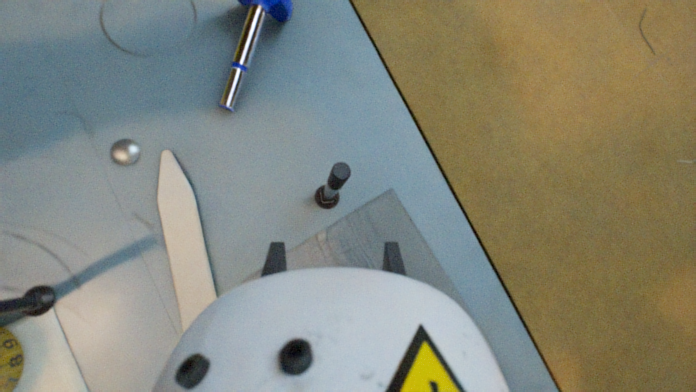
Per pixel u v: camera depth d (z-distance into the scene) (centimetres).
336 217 22.0
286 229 21.4
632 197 25.9
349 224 22.0
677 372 24.0
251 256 20.8
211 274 20.1
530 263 23.6
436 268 22.4
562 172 25.3
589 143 26.1
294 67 23.3
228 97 21.1
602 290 24.2
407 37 25.1
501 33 26.5
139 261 19.7
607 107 26.9
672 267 25.4
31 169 19.7
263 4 21.5
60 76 20.8
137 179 20.5
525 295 23.2
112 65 21.4
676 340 24.5
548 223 24.4
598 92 27.0
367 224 22.2
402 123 23.9
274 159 22.0
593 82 27.1
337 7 24.6
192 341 6.1
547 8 27.6
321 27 24.1
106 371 18.6
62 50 21.0
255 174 21.6
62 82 20.7
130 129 20.9
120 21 21.9
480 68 25.7
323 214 21.9
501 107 25.4
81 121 20.5
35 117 20.2
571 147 25.8
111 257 19.6
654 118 27.5
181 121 21.5
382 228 22.3
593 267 24.4
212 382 5.0
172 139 21.2
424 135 24.0
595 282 24.2
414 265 22.2
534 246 23.9
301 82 23.2
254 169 21.7
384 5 25.2
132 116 21.0
